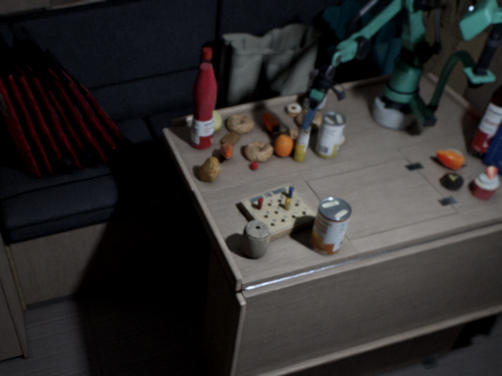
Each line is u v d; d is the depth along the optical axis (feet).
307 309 4.775
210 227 4.751
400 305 5.174
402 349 6.270
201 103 5.241
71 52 6.985
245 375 5.268
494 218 4.745
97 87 7.391
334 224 4.291
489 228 4.775
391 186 5.084
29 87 5.774
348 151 5.470
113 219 6.763
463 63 4.546
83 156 6.907
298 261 4.516
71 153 6.681
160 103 7.797
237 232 4.779
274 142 5.636
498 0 6.846
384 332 5.451
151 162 7.015
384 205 4.916
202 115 5.345
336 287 4.666
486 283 5.343
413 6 4.760
